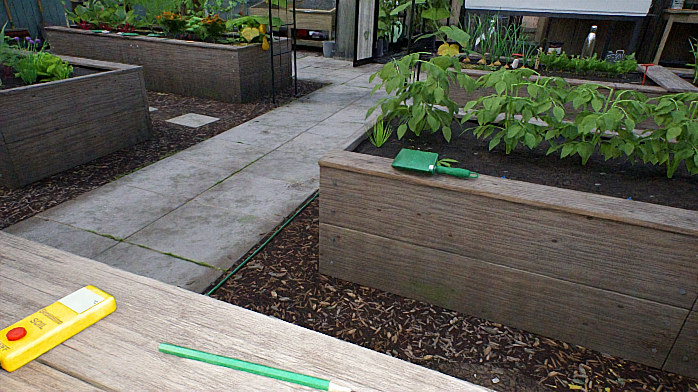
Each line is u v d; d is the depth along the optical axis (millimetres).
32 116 2357
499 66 3720
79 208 2184
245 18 4190
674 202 1413
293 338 364
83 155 2679
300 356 347
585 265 1340
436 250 1518
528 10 3952
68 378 322
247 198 2350
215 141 3143
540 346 1457
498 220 1385
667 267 1254
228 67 3984
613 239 1277
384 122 2099
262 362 340
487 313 1543
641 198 1433
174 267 1772
